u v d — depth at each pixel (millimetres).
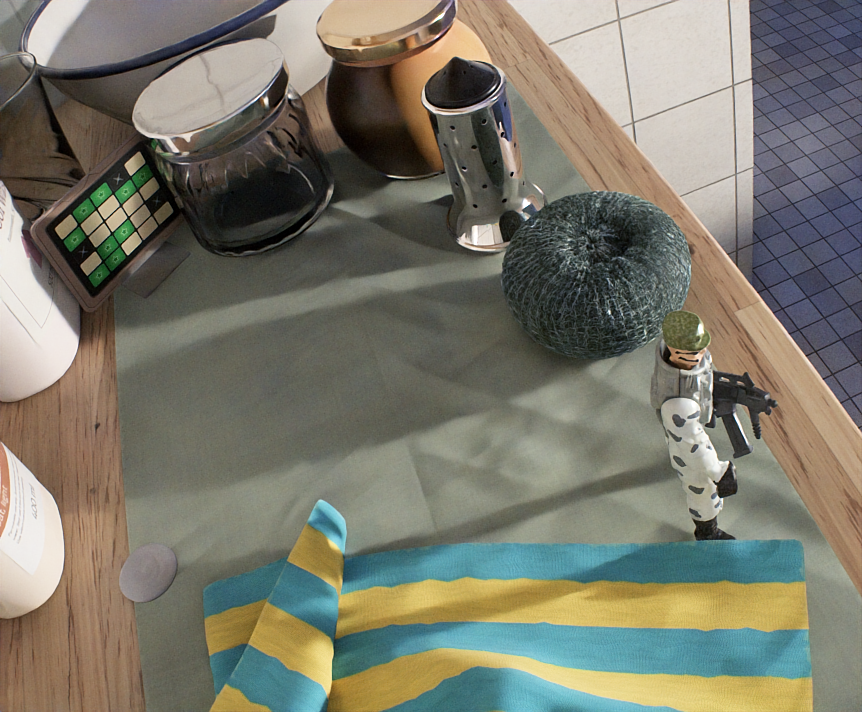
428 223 447
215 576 346
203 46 466
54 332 439
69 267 453
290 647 302
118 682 326
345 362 401
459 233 427
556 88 496
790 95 1748
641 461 328
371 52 408
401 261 434
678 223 403
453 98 370
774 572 281
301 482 365
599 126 464
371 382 390
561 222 361
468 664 276
